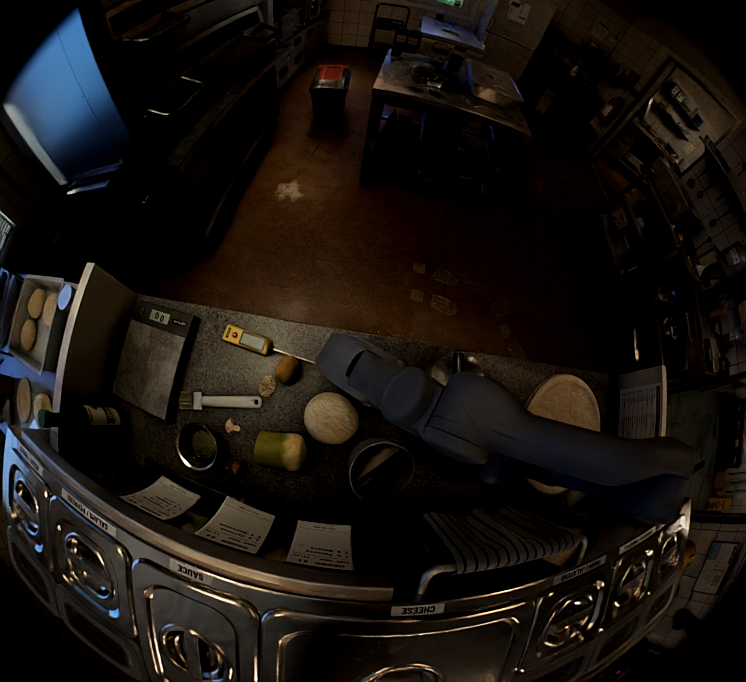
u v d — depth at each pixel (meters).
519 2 1.024
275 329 0.583
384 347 0.603
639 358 1.453
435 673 0.138
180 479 0.460
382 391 0.335
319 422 0.499
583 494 0.564
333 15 1.898
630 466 0.126
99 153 0.545
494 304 1.665
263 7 0.718
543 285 1.766
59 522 0.125
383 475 0.447
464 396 0.225
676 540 0.209
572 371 0.650
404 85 1.063
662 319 1.304
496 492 0.548
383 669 0.142
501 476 0.424
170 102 0.628
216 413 0.521
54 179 0.557
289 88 2.070
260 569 0.208
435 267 1.674
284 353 0.563
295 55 1.836
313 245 1.612
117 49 0.232
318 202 1.697
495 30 1.504
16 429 0.160
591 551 0.246
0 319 0.321
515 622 0.176
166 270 1.458
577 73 1.854
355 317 1.533
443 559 0.275
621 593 0.174
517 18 1.244
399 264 1.647
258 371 0.557
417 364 0.602
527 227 1.889
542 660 0.127
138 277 1.418
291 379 0.532
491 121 1.087
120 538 0.163
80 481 0.187
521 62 1.807
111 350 0.472
